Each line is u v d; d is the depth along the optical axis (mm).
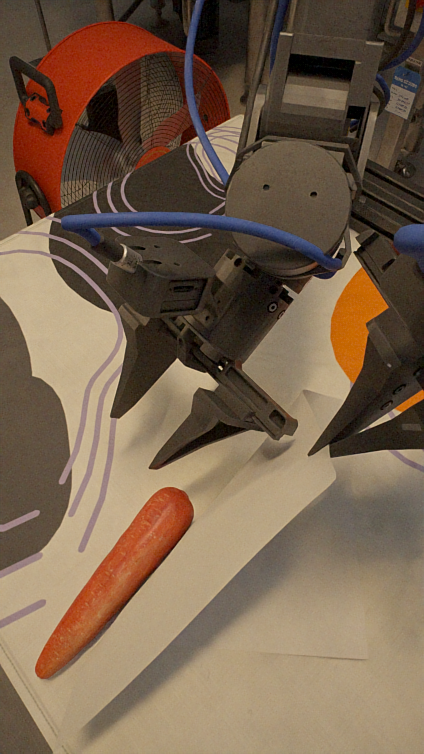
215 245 588
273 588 374
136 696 338
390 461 432
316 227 237
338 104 279
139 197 640
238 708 333
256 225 223
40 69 1246
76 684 300
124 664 267
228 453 438
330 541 393
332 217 235
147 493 418
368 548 391
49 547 394
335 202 233
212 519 320
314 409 445
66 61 1219
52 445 444
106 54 1197
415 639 355
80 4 3167
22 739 658
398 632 358
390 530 399
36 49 2822
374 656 350
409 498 414
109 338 511
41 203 1298
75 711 274
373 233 252
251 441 444
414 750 320
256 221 241
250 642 354
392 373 223
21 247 589
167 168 675
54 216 620
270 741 323
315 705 334
